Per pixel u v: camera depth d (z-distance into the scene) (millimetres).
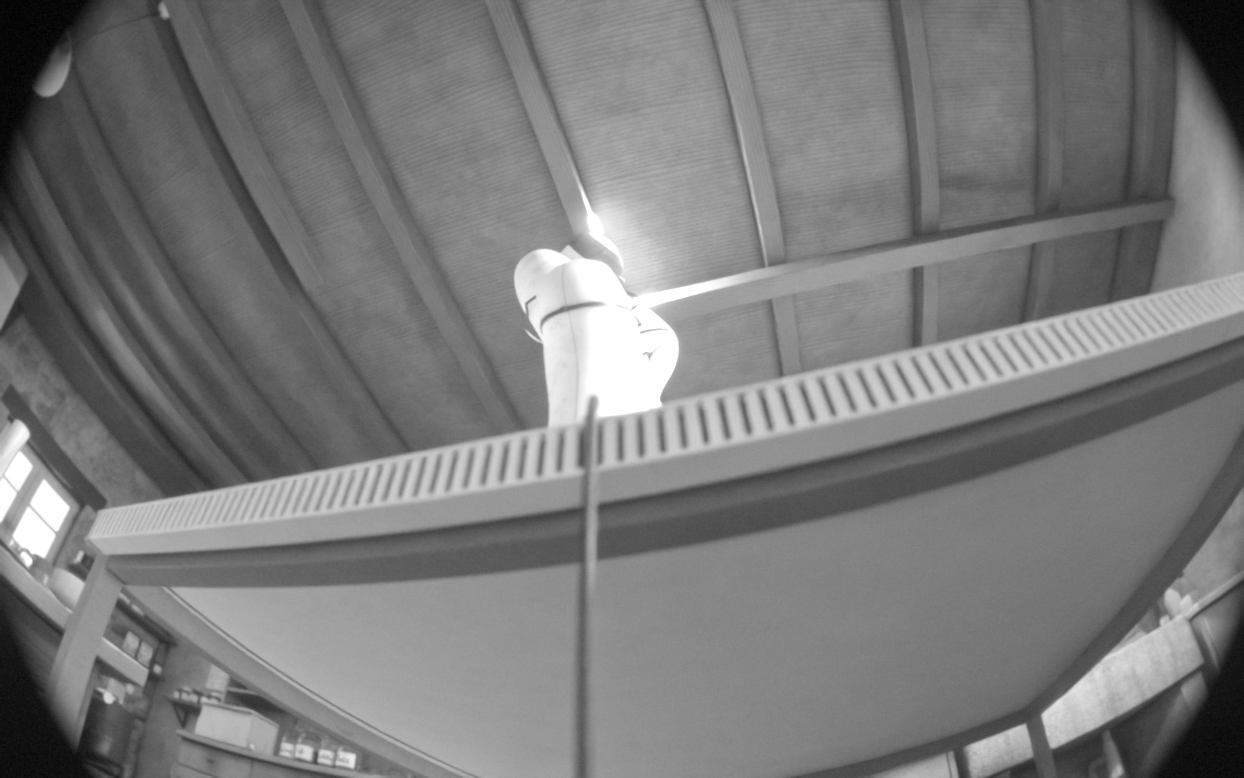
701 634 541
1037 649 723
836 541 441
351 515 367
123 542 424
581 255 989
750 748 890
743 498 344
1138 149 1720
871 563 469
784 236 2195
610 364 643
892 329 2484
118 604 2500
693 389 2698
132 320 2321
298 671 669
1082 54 1545
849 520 423
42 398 2324
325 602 512
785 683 656
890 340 2525
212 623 591
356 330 2442
